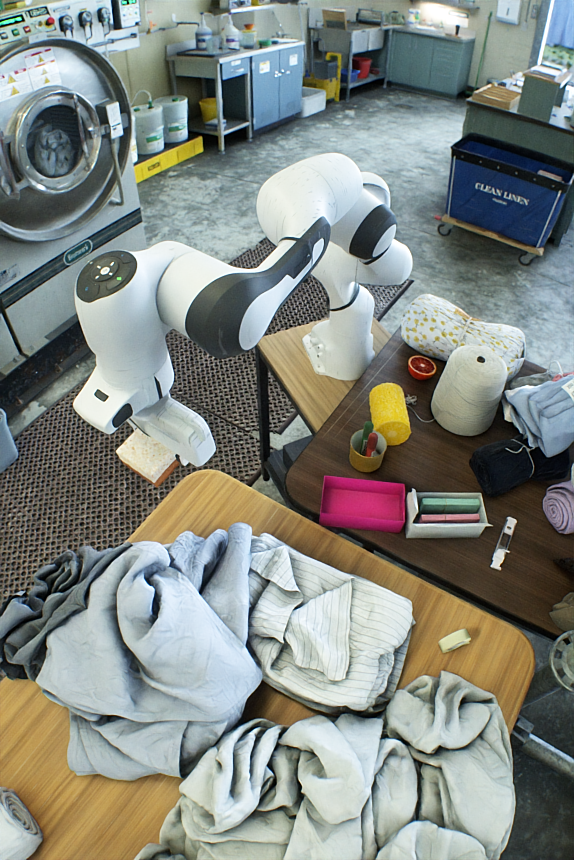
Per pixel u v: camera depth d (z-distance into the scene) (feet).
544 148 9.714
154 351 1.866
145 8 10.999
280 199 2.113
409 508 3.289
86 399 1.916
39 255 6.635
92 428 7.034
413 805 1.919
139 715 2.144
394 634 2.502
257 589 2.765
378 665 2.447
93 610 2.311
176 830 2.004
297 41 14.278
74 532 5.917
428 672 2.663
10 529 5.909
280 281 1.880
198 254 1.846
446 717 2.258
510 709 2.500
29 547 5.766
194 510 3.345
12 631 2.532
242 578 2.645
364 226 2.604
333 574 2.822
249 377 7.740
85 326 1.676
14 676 2.494
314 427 4.159
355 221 2.615
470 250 10.599
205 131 13.860
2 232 5.814
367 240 2.635
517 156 9.927
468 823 1.856
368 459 3.560
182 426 2.058
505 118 9.745
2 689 2.479
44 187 5.918
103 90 6.086
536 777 4.167
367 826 1.852
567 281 10.021
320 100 17.196
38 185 5.813
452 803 1.959
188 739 2.147
